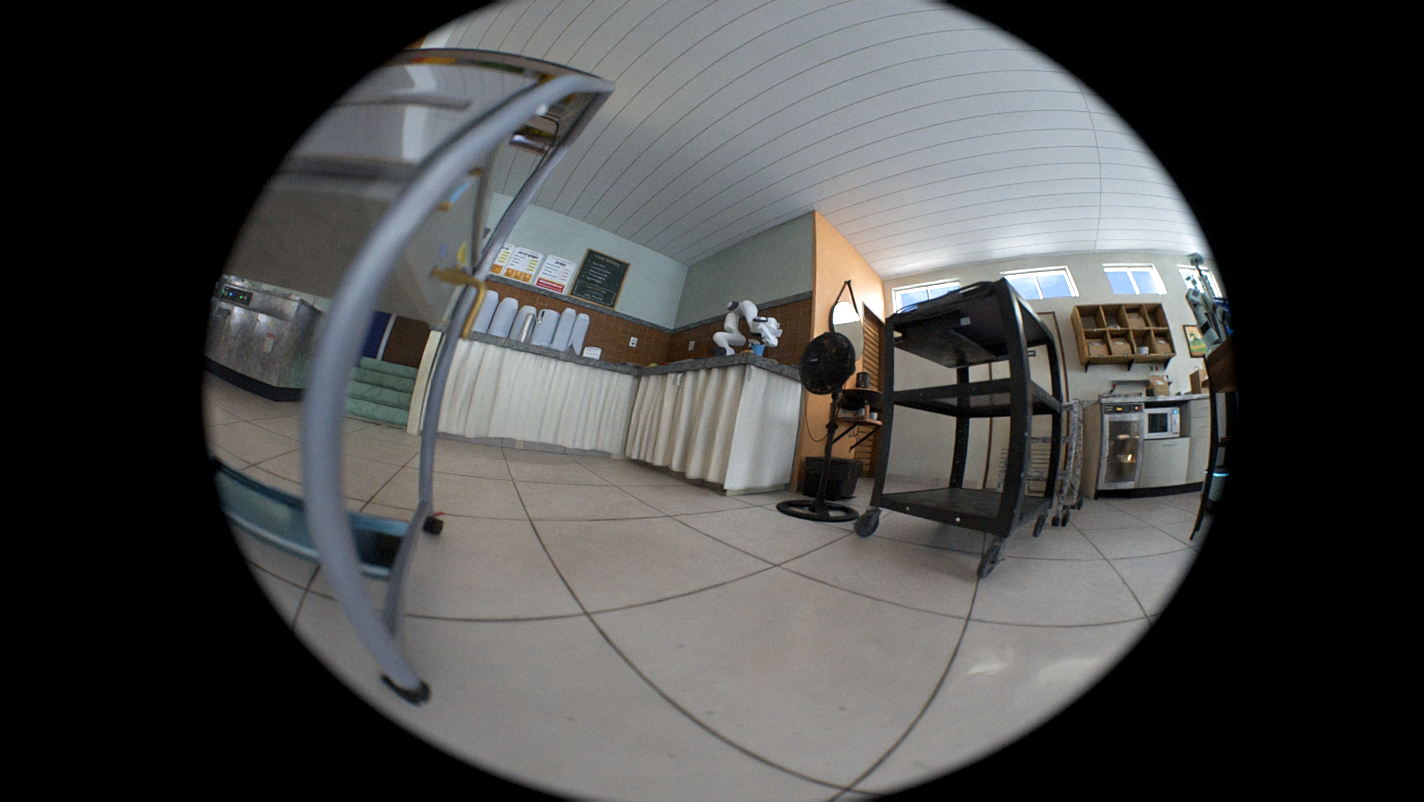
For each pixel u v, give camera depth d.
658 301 3.473
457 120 0.096
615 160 1.847
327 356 0.083
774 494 1.774
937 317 0.956
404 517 0.460
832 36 0.448
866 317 3.049
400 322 2.341
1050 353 0.865
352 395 1.419
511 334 2.262
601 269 2.978
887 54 0.484
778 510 1.356
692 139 1.613
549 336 2.472
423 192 0.110
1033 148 0.699
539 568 0.492
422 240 0.221
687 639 0.347
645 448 2.301
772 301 2.456
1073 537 0.548
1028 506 0.660
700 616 0.428
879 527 1.097
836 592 0.541
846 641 0.336
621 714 0.142
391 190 0.103
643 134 1.549
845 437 2.376
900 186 1.750
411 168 0.096
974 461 2.223
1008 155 0.919
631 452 2.501
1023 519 0.548
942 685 0.150
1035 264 1.908
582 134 1.484
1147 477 0.583
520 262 2.399
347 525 0.085
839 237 2.601
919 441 2.700
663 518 1.055
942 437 2.531
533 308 2.390
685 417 2.009
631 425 2.545
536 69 0.219
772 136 1.512
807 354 1.547
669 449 2.080
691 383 2.073
